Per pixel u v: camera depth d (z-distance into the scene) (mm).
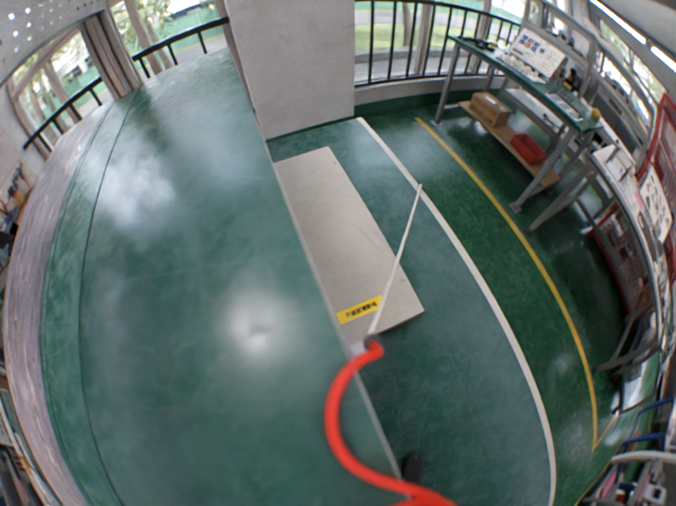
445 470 320
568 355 973
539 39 917
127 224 214
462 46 1274
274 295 168
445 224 577
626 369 560
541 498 180
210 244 193
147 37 969
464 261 526
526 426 327
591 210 1445
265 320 160
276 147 760
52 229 229
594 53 520
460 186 1633
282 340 153
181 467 111
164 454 115
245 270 179
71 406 123
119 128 329
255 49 1181
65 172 297
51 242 217
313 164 605
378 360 445
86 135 353
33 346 148
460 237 1436
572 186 932
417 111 2116
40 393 121
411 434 369
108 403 130
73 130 398
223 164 239
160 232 204
